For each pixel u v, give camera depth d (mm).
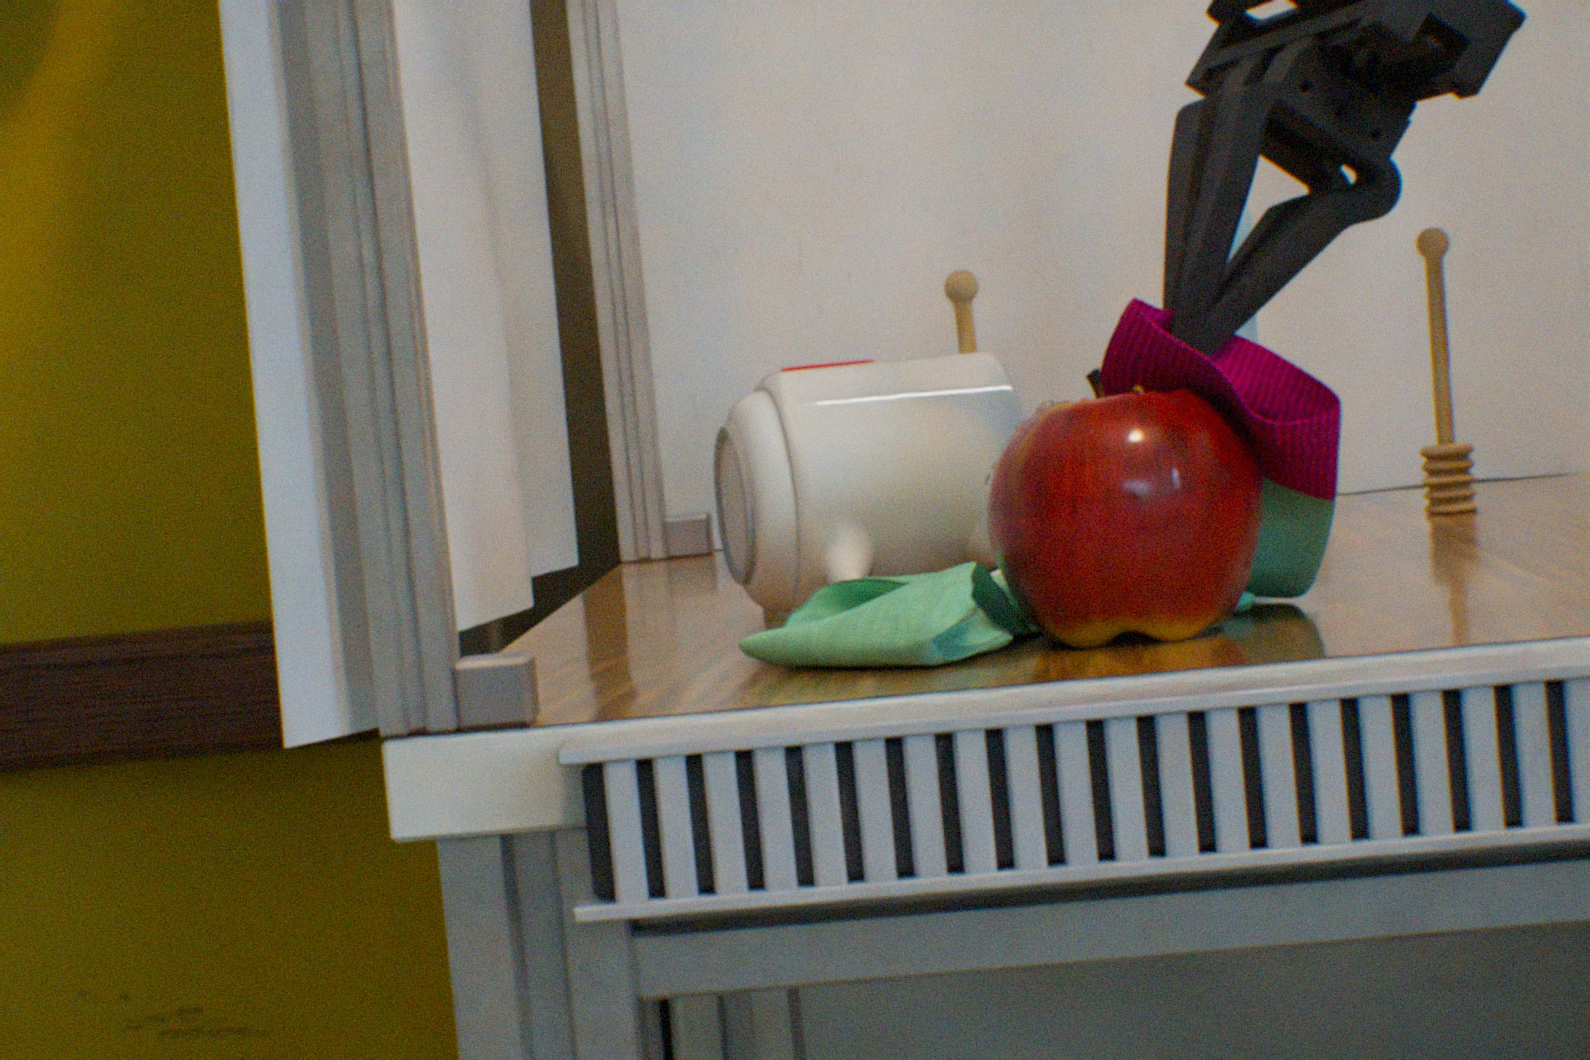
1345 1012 1576
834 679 897
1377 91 915
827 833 821
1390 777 811
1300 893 855
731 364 1461
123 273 1559
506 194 1403
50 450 1568
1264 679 831
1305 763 816
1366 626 903
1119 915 858
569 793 855
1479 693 809
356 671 880
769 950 865
